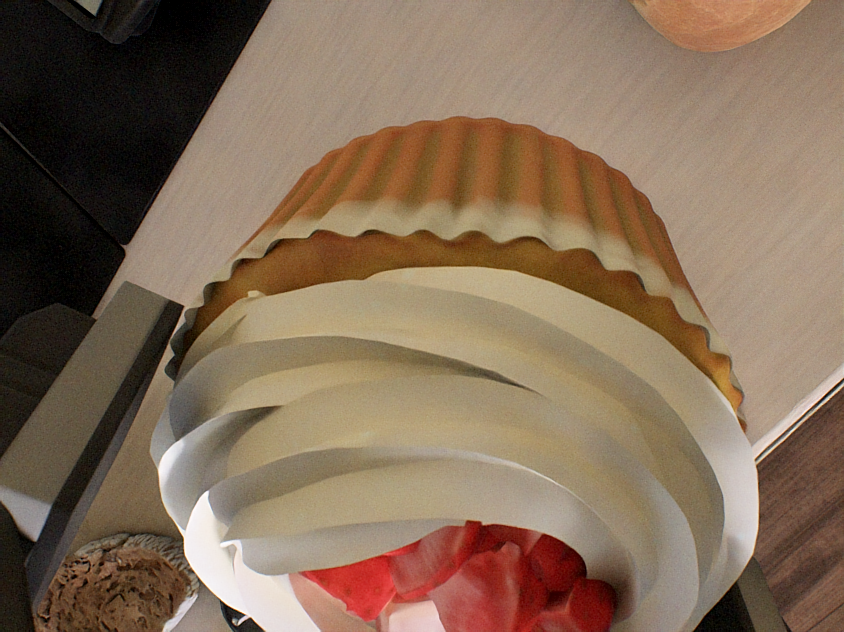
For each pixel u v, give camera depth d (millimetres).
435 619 100
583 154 111
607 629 95
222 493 85
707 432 90
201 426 90
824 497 1069
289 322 90
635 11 329
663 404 83
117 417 83
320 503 80
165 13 409
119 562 475
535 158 103
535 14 344
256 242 98
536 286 86
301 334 89
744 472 92
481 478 82
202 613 474
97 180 444
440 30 361
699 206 333
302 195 107
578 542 87
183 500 104
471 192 96
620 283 90
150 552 458
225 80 406
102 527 492
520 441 82
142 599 472
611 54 336
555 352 83
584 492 81
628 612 94
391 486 80
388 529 82
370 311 85
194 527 100
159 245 440
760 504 1101
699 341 94
